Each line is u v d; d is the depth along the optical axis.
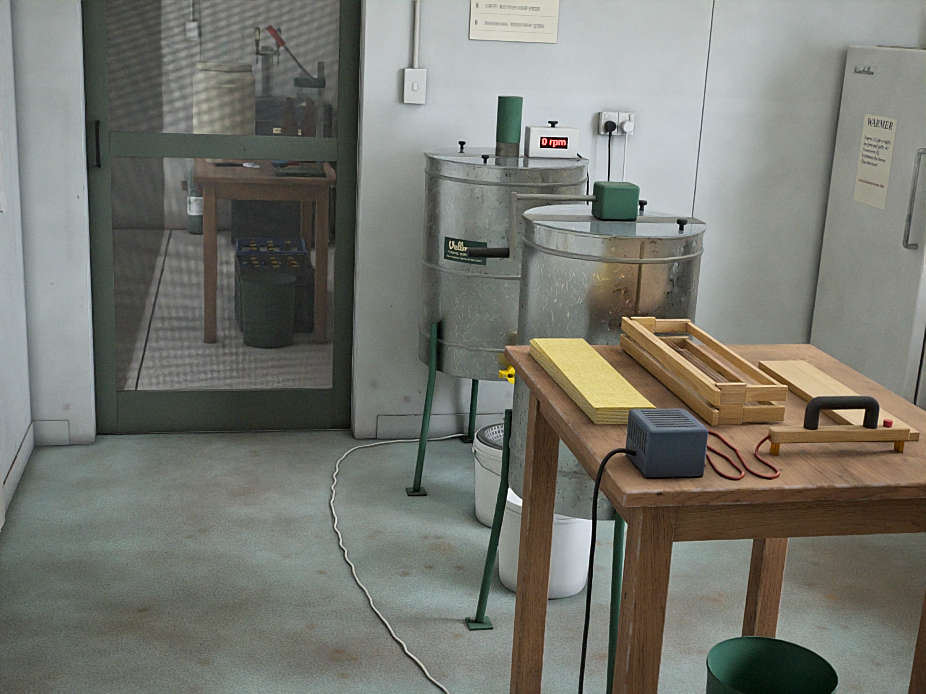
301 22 4.004
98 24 3.878
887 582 3.411
